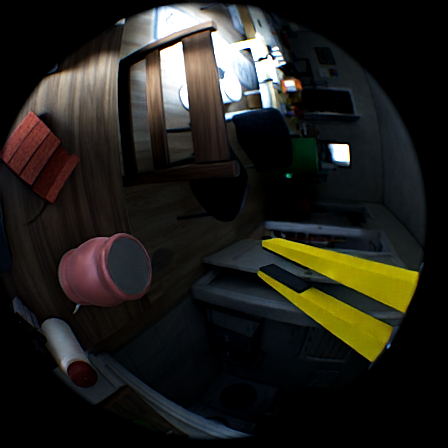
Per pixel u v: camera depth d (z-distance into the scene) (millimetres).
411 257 1323
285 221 3205
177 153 1468
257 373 2108
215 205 1125
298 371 1727
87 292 169
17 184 150
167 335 1486
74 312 217
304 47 3300
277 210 3881
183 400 1698
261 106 2433
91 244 186
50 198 179
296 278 100
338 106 4714
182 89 1375
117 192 294
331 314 69
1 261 116
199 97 355
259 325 1740
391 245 1712
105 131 257
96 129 243
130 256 193
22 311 129
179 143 1475
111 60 223
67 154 203
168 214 1449
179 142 1473
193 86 350
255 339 1826
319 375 1560
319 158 4041
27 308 154
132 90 1027
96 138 247
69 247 227
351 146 3752
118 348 1057
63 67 155
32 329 120
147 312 1306
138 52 351
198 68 330
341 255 76
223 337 1785
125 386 252
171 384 1520
